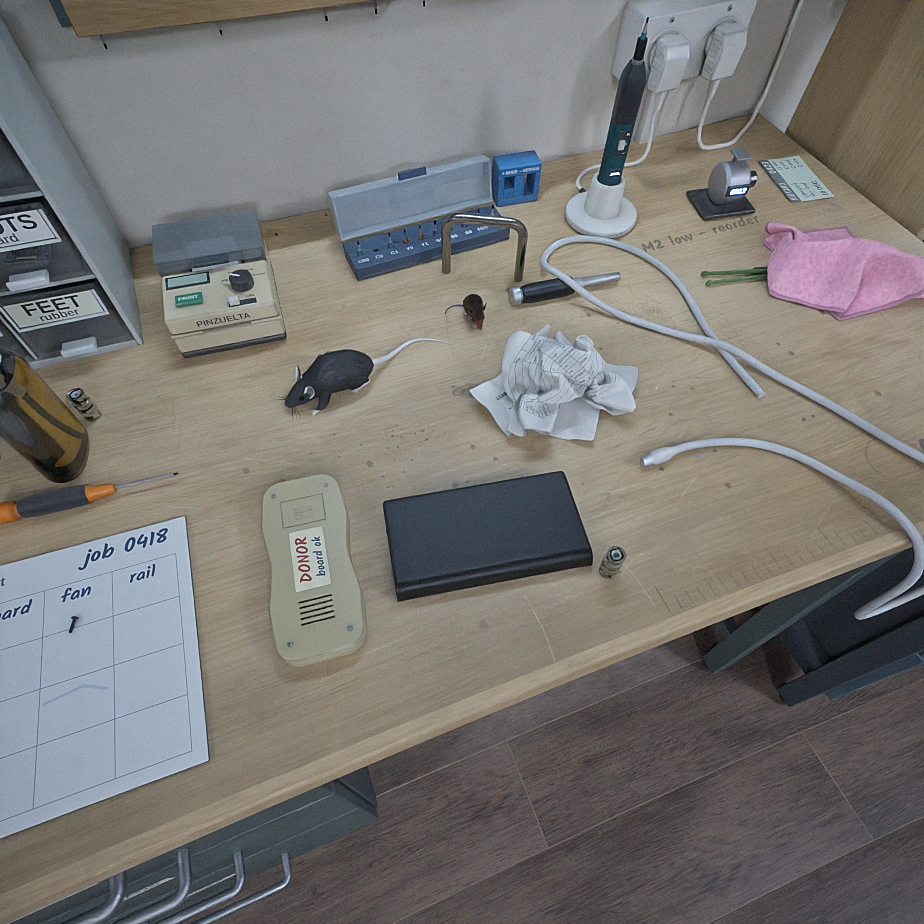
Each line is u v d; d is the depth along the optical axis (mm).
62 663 427
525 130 743
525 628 445
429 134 703
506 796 1179
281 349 598
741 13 685
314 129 653
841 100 781
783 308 635
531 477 496
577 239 688
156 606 450
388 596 458
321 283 651
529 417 520
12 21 509
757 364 579
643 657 1327
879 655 993
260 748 400
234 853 725
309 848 1008
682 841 1144
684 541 486
